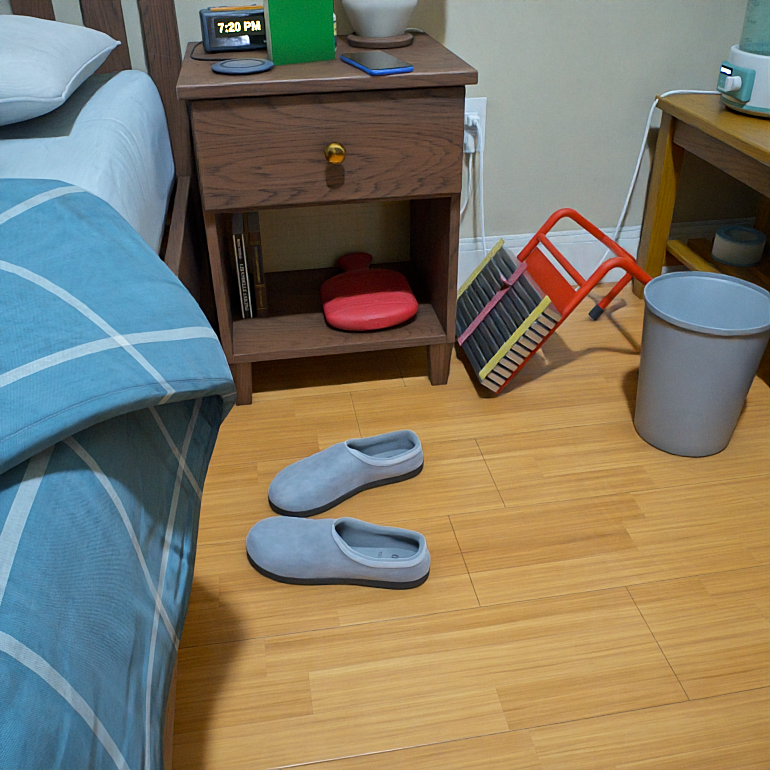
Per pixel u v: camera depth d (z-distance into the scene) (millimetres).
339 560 1105
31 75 1031
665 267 1963
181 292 666
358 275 1626
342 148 1228
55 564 421
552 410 1492
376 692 978
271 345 1477
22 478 434
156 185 1280
